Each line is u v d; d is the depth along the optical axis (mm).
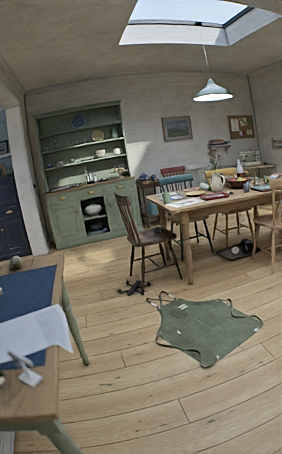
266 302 2041
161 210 3007
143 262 2534
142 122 4432
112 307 2358
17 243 3996
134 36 2712
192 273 2773
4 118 3820
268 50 3086
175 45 2941
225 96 2595
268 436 928
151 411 1239
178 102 4485
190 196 2693
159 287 2598
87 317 2242
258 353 1522
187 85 4438
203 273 2734
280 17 1941
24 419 461
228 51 3235
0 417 447
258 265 2684
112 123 4104
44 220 4431
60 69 3164
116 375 1546
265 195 2416
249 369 1410
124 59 3291
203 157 4853
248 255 2957
